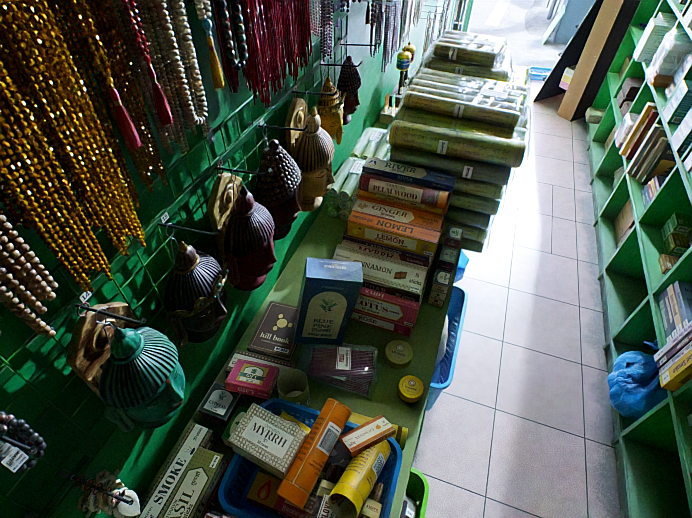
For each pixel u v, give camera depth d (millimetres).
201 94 523
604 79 3065
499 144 1031
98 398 634
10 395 491
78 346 524
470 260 2246
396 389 980
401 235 1027
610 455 1558
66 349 533
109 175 421
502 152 1031
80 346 526
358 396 966
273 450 746
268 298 1161
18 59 319
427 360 1034
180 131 580
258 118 850
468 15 3408
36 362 513
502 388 1737
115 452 707
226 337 996
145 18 473
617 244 2231
